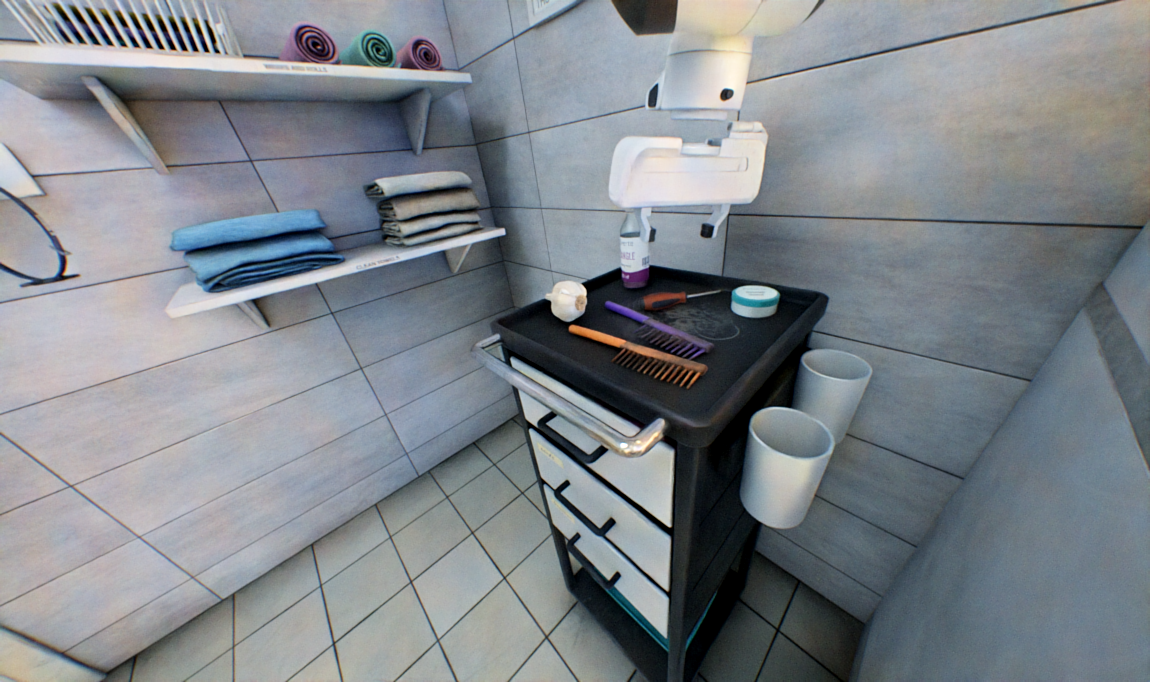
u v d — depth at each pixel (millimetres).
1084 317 380
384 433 1214
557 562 1018
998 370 470
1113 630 194
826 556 813
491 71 942
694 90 344
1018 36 355
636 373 380
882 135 455
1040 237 398
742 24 269
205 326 828
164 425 829
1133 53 317
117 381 759
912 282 496
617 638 776
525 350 441
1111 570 211
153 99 675
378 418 1183
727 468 343
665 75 367
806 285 598
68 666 829
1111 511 230
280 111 809
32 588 762
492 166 1128
